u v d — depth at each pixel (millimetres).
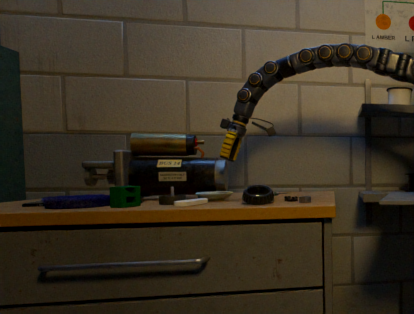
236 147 1088
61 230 808
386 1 1490
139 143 1054
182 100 1374
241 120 1059
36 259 801
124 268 832
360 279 1522
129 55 1337
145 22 1342
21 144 1275
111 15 1321
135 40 1338
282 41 1429
